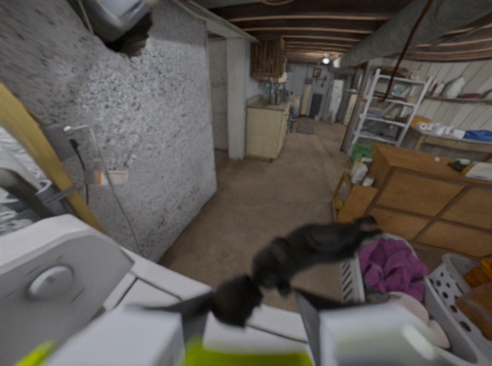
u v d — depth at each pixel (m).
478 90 2.026
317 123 5.211
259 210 1.843
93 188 0.689
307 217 1.764
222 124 2.885
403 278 0.769
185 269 1.245
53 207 0.375
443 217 1.135
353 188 1.323
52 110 0.482
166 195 1.231
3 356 0.166
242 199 1.993
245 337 0.226
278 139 2.538
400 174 1.115
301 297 0.094
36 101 0.440
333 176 2.488
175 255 1.343
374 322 0.052
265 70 2.160
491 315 0.706
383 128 2.643
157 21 0.765
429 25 0.572
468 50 1.544
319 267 1.282
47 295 0.179
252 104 2.527
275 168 2.641
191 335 0.070
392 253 0.859
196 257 1.341
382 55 1.120
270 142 2.600
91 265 0.245
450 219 1.121
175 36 0.919
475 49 1.530
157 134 1.020
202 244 1.453
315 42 2.050
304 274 1.235
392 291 0.750
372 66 2.377
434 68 2.069
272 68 2.116
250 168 2.619
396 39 0.788
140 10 0.554
